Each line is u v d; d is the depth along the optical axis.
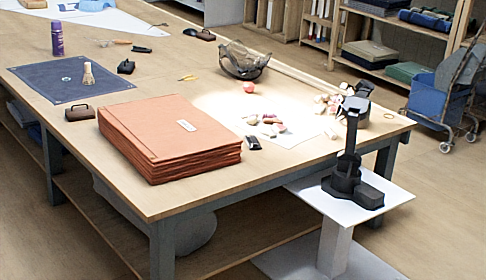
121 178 2.126
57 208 2.985
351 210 2.293
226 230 2.591
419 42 4.997
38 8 4.208
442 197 3.342
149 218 1.922
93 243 2.741
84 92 2.840
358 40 5.510
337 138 2.558
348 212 2.278
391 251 2.839
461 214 3.189
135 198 2.010
